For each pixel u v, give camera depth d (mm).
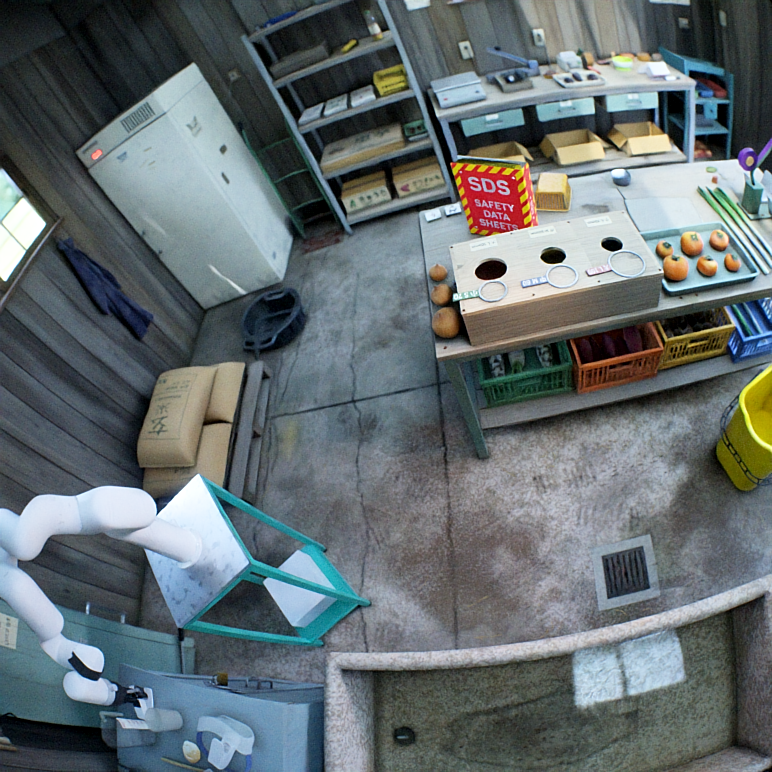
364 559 1819
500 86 2176
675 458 1535
